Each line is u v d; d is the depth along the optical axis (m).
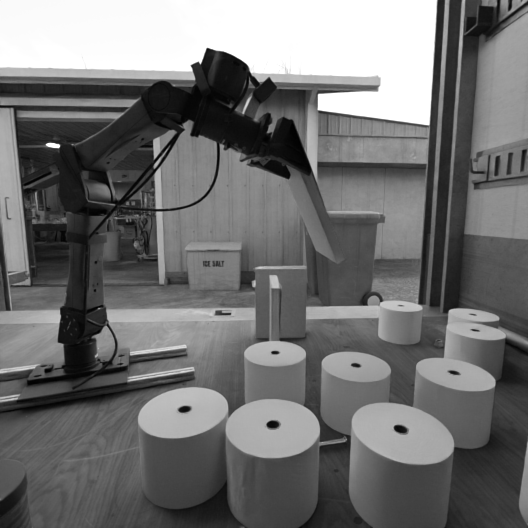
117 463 0.484
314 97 4.013
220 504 0.415
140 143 0.615
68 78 3.618
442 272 1.312
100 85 4.036
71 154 0.608
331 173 6.682
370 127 6.620
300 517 0.384
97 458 0.493
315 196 0.606
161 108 0.547
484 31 1.058
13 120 3.946
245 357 0.626
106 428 0.563
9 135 3.984
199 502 0.415
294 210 4.419
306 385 0.711
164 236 4.361
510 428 0.564
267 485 0.368
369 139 5.939
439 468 0.358
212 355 0.863
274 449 0.376
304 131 4.285
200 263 3.988
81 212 0.629
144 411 0.449
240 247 4.021
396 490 0.362
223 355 0.863
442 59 1.218
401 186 6.809
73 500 0.420
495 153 1.021
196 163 4.254
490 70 1.055
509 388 0.696
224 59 0.510
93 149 0.601
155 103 0.549
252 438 0.395
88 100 3.940
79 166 0.611
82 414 0.603
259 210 4.389
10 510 0.318
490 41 1.053
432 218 1.300
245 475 0.375
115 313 1.226
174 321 1.138
